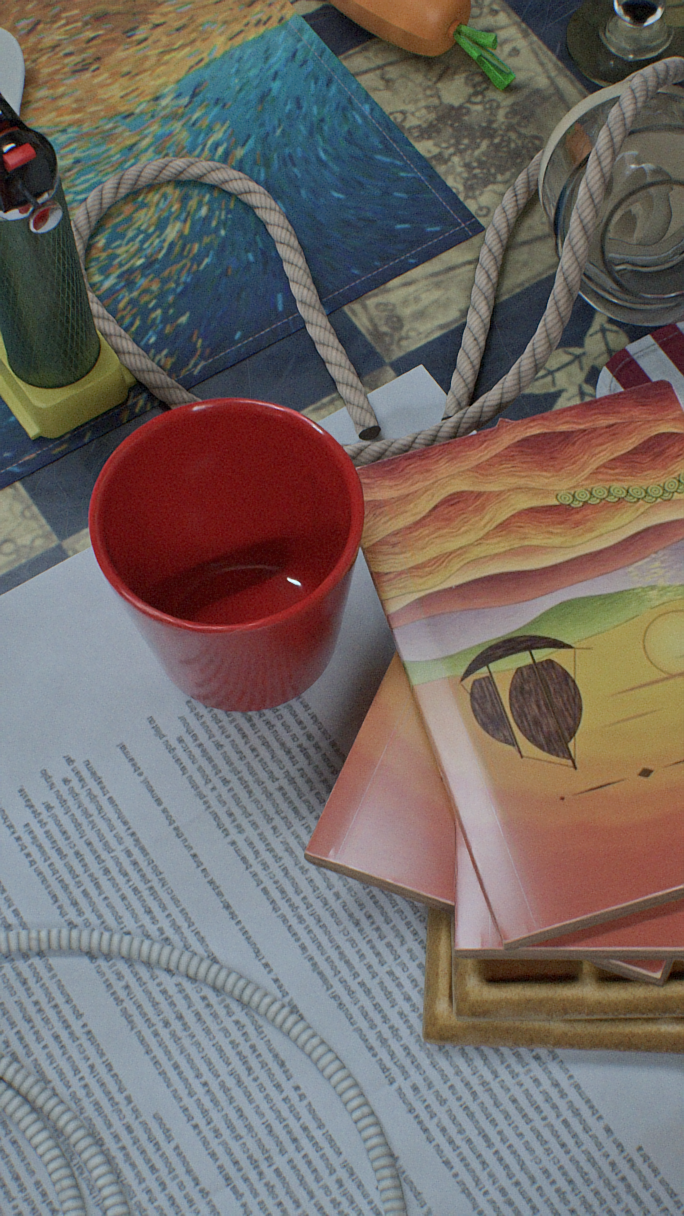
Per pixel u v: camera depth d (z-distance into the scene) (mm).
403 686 782
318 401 891
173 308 916
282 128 962
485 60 961
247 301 916
